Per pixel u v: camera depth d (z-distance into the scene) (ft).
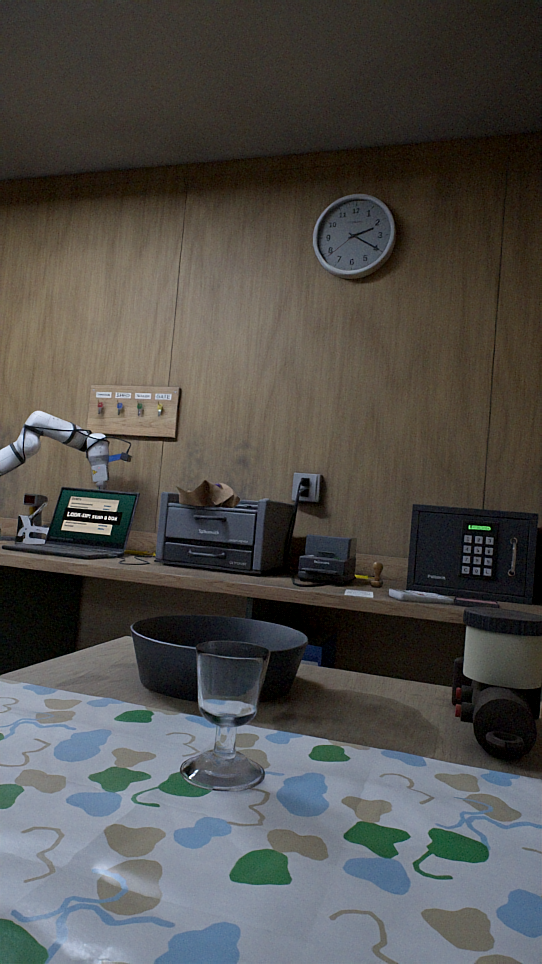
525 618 1.938
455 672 2.252
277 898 1.023
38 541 7.789
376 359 7.440
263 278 7.928
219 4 5.677
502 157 7.174
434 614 5.095
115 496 7.476
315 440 7.590
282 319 7.817
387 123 7.158
